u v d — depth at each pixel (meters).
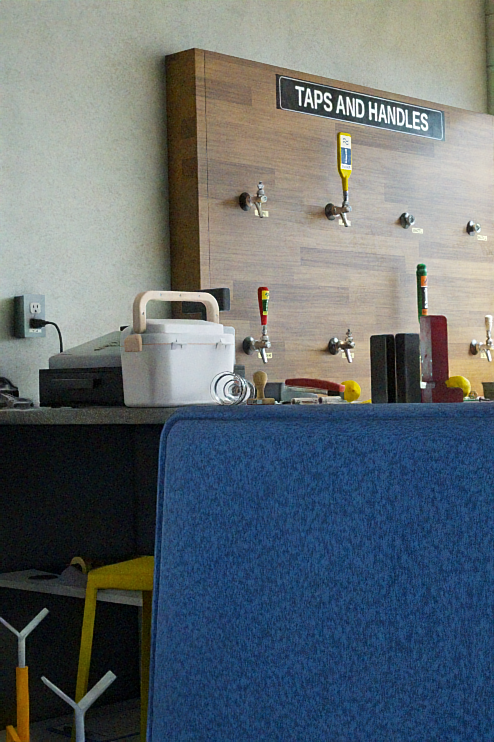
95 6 3.855
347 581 0.818
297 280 4.254
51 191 3.722
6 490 3.556
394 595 0.790
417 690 0.772
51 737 3.439
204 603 0.910
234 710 0.880
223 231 4.020
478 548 0.741
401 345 2.507
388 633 0.793
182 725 0.913
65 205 3.756
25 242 3.653
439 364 2.644
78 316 3.778
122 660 3.828
